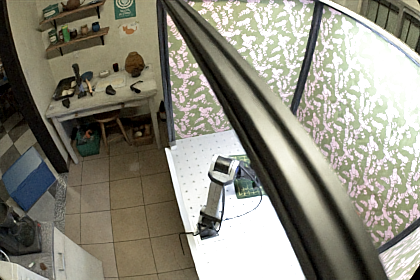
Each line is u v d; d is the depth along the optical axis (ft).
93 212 6.171
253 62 3.954
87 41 6.293
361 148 3.194
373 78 2.658
